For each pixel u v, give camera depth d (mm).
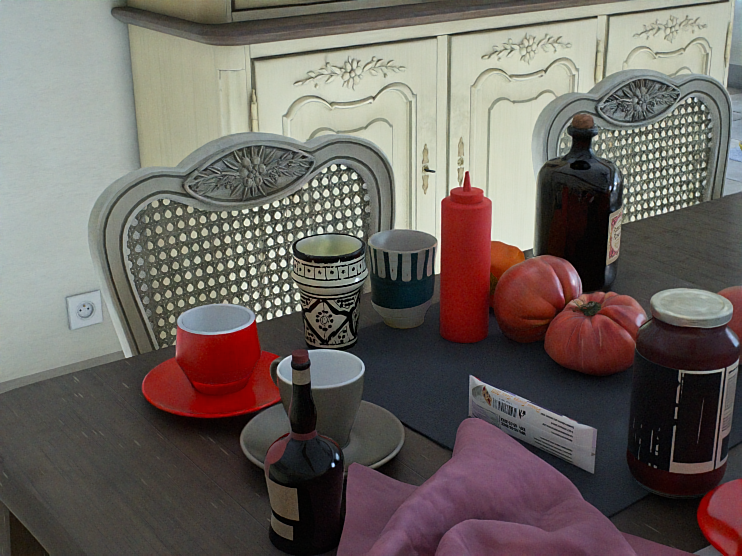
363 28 2265
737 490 909
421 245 1282
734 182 4507
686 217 1651
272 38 2146
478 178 2607
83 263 2592
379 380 1141
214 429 1053
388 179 1487
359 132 2359
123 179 1277
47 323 2583
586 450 958
